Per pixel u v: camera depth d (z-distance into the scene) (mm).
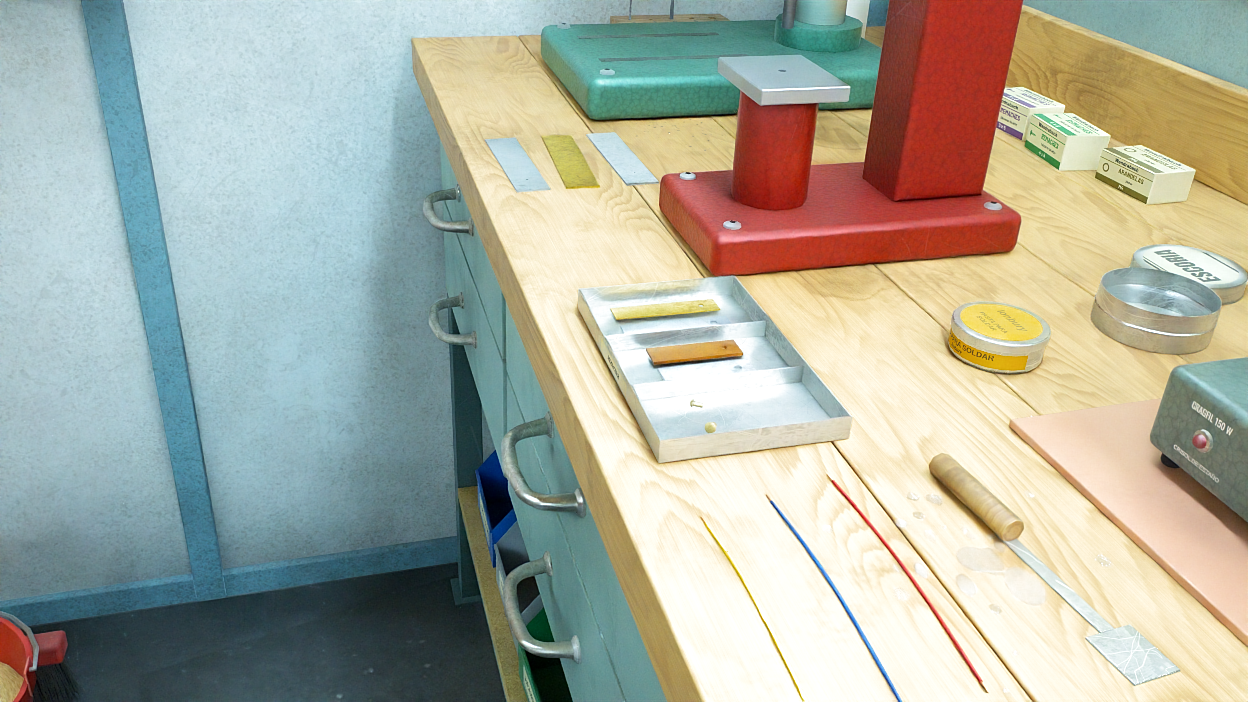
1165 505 583
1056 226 935
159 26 1372
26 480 1613
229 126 1451
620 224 899
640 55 1200
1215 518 575
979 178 880
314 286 1590
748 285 809
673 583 520
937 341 744
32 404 1560
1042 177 1041
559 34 1267
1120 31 1158
